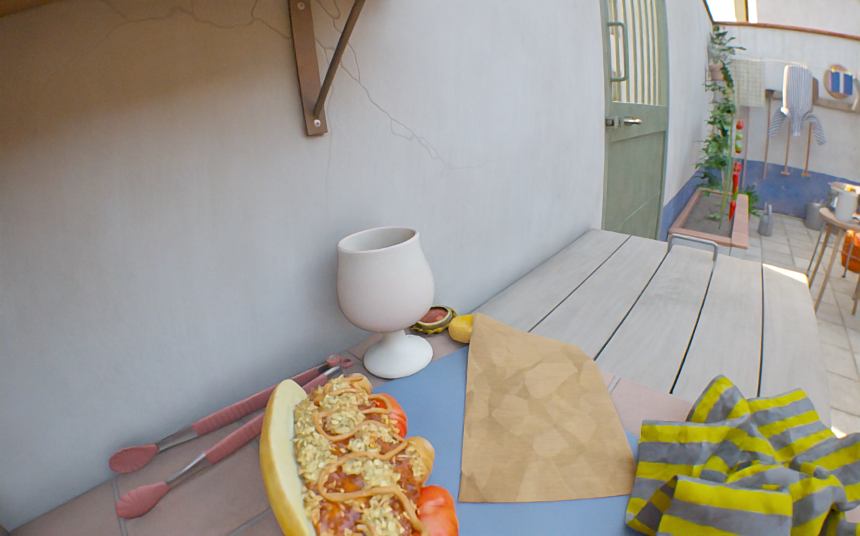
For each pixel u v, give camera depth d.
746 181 3.539
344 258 0.346
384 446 0.231
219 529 0.229
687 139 2.064
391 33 0.388
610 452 0.265
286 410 0.249
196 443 0.314
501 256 0.665
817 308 1.572
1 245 0.175
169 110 0.254
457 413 0.333
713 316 0.513
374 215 0.442
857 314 1.483
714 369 0.407
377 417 0.261
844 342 1.319
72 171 0.209
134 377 0.279
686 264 0.695
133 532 0.214
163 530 0.221
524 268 0.737
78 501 0.229
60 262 0.216
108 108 0.217
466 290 0.612
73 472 0.236
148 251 0.271
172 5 0.223
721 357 0.424
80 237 0.225
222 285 0.329
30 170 0.182
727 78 1.909
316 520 0.175
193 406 0.328
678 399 0.306
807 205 2.852
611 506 0.223
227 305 0.337
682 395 0.381
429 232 0.517
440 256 0.546
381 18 0.372
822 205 2.809
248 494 0.262
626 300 0.596
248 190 0.326
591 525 0.213
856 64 1.970
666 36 1.331
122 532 0.213
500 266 0.670
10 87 0.149
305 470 0.200
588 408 0.314
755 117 3.174
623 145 1.086
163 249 0.281
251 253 0.344
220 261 0.322
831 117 2.464
